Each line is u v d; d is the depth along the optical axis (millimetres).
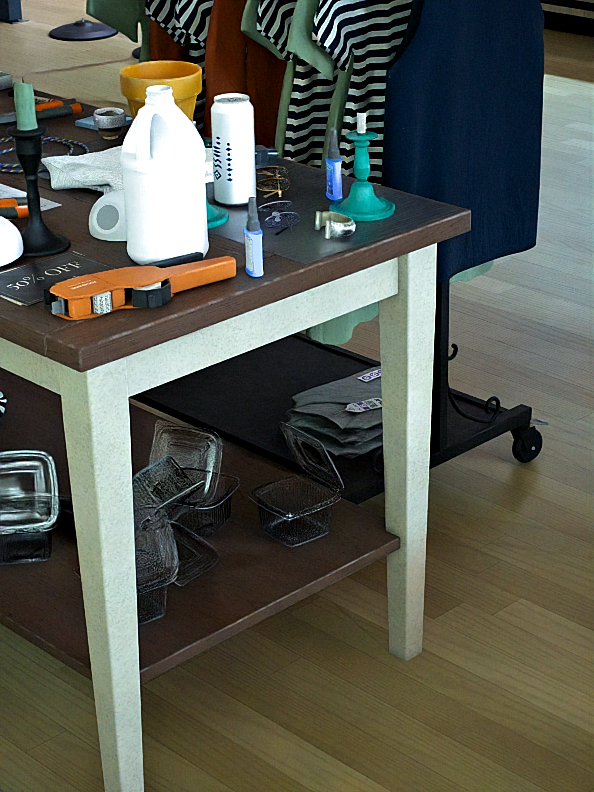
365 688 2896
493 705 2844
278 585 2740
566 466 3633
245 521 2936
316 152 3237
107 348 2220
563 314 4420
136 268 2355
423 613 3110
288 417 3514
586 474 3598
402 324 2706
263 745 2756
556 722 2797
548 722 2797
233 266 2394
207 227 2605
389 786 2653
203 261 2385
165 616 2661
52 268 2454
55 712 2851
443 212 2654
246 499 3009
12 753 2750
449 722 2803
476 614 3103
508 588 3184
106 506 2352
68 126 3154
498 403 3528
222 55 3181
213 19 3150
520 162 3206
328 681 2917
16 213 2637
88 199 2752
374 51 3068
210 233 2588
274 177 2838
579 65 6840
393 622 2960
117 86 6685
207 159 2860
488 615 3099
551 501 3492
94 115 3049
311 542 2865
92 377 2266
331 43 2971
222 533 2899
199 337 2414
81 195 2772
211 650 3012
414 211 2661
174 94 2936
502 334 4306
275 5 3048
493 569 3248
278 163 2911
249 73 3254
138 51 7130
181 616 2660
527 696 2865
